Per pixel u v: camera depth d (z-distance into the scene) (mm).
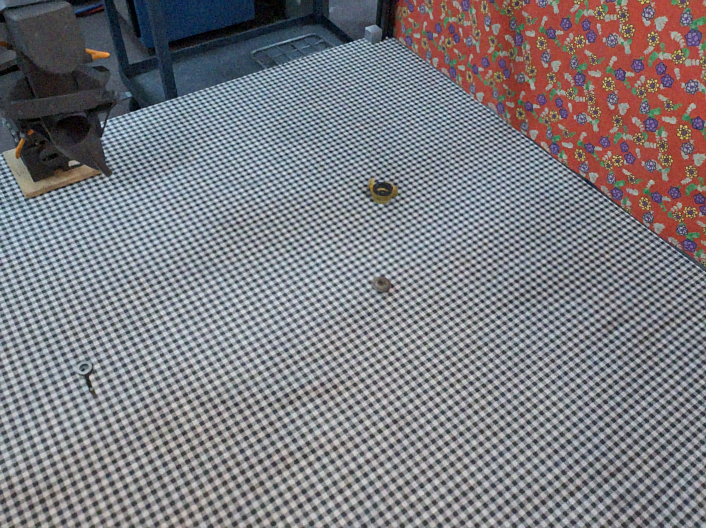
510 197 1120
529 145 1221
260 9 2944
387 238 1040
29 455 772
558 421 837
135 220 1038
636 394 870
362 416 828
